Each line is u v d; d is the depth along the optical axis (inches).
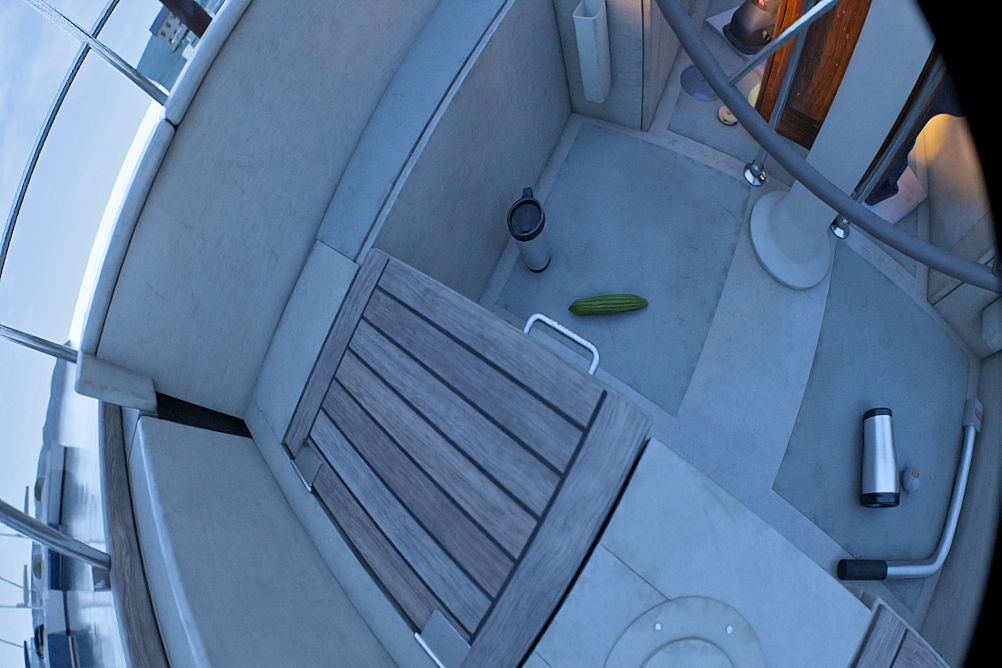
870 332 16.15
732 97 12.26
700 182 26.11
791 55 12.65
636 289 27.92
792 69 13.25
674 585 10.41
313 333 22.42
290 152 21.21
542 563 12.91
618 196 30.08
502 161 28.56
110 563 11.24
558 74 29.07
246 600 12.51
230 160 18.26
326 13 18.71
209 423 27.23
